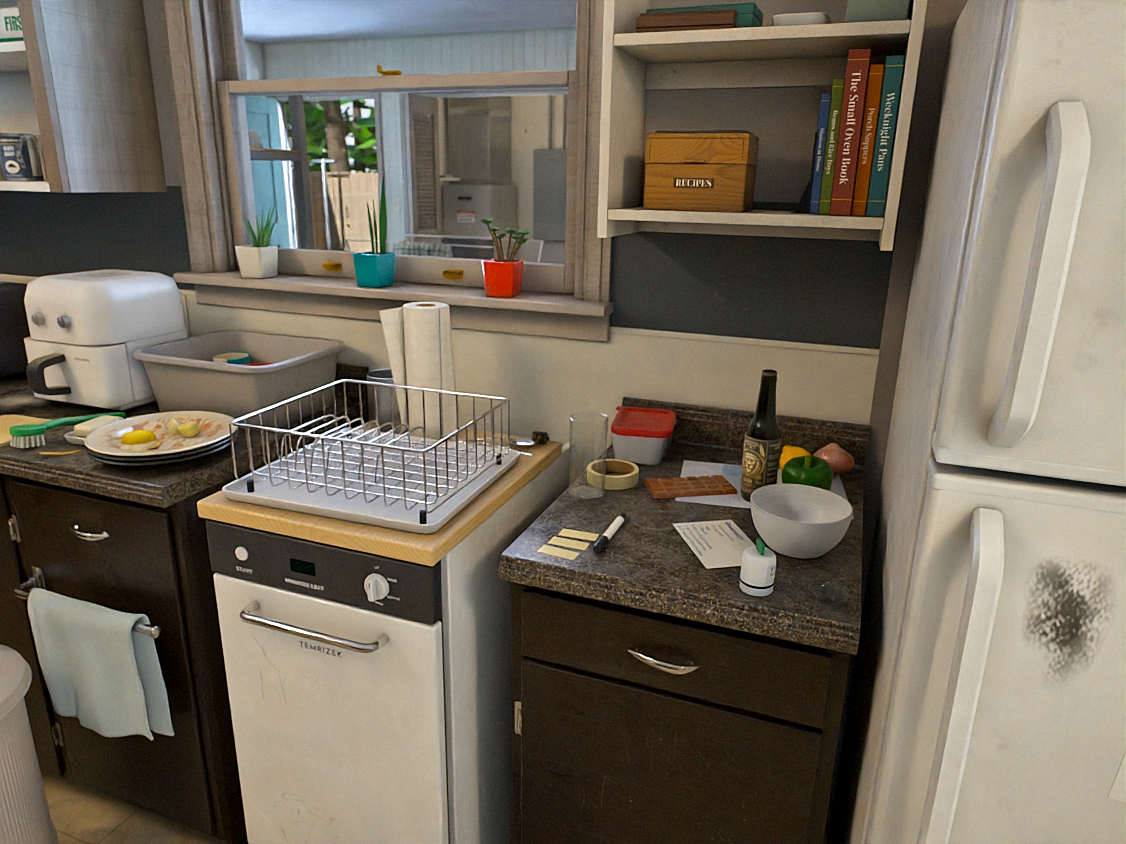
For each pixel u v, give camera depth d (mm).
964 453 701
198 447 1438
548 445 1607
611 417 1698
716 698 1089
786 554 1144
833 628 980
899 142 1161
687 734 1123
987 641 686
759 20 1320
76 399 1749
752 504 1160
